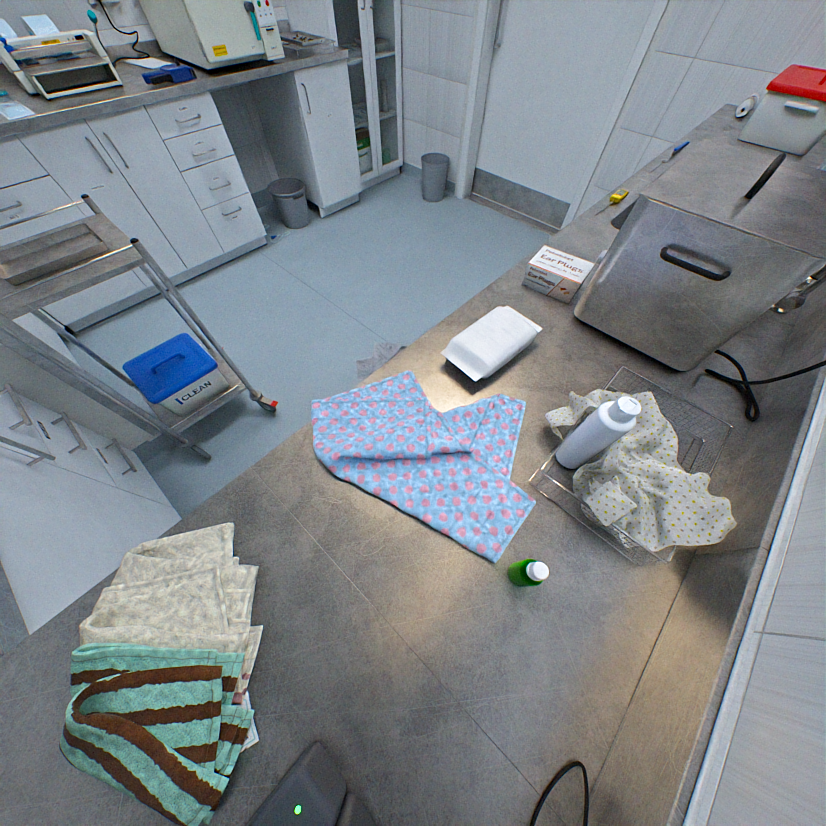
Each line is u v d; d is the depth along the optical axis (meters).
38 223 1.496
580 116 2.031
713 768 0.270
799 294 0.667
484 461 0.525
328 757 0.335
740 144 1.260
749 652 0.312
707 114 1.600
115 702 0.319
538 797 0.331
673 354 0.606
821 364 0.462
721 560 0.406
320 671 0.383
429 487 0.496
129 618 0.360
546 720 0.363
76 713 0.299
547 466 0.526
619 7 1.652
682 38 1.505
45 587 0.549
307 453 0.532
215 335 1.907
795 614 0.301
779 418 0.514
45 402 1.052
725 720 0.287
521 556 0.453
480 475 0.508
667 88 1.633
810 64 1.333
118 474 1.099
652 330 0.604
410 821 0.321
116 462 1.160
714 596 0.376
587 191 2.155
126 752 0.310
